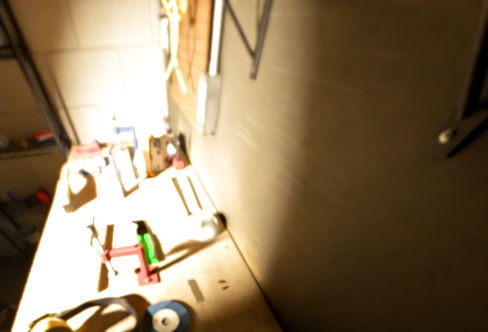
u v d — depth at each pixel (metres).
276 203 0.363
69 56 0.966
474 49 0.108
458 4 0.136
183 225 0.632
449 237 0.160
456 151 0.148
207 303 0.457
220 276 0.503
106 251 0.405
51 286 0.479
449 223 0.158
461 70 0.139
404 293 0.196
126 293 0.482
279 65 0.298
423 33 0.153
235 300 0.459
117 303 0.454
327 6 0.217
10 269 1.799
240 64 0.394
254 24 0.335
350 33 0.201
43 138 1.098
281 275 0.388
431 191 0.165
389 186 0.192
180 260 0.541
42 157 1.286
